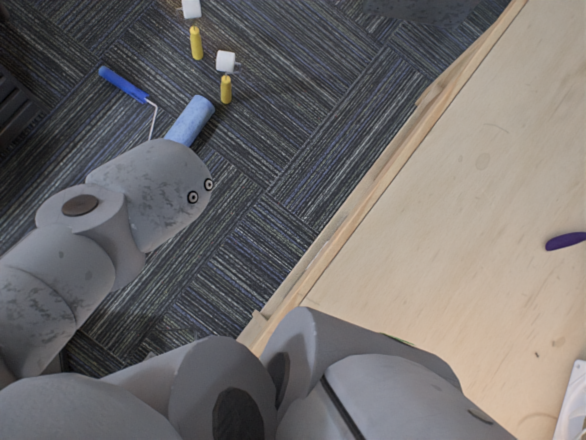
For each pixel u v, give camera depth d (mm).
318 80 1428
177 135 1276
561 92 555
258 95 1394
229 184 1350
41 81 1307
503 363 505
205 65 1381
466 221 518
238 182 1354
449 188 519
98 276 101
